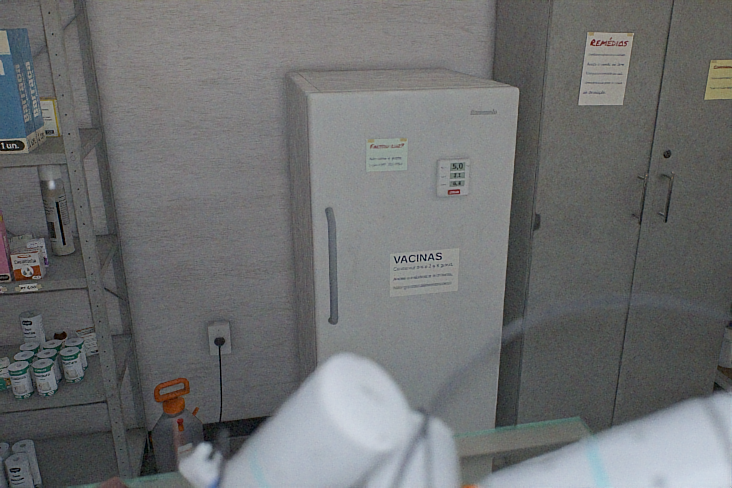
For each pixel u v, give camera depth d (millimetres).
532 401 2306
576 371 2302
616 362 2326
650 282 2238
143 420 2472
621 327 2278
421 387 1945
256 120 2190
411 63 2234
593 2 1864
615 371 2339
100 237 2176
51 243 2009
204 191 2234
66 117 1694
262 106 2178
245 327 2437
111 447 2362
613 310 2246
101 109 2077
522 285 2183
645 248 2187
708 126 2079
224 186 2242
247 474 601
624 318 2267
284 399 2576
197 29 2057
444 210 1766
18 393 1938
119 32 2014
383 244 1762
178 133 2151
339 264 1755
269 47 2120
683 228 2191
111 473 2230
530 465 502
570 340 2250
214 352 2405
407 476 571
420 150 1694
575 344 2261
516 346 2270
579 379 2317
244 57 2114
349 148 1653
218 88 2130
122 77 2059
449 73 2067
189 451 2181
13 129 1693
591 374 2320
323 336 1819
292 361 2526
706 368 2424
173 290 2330
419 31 2203
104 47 2019
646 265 2211
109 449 2352
